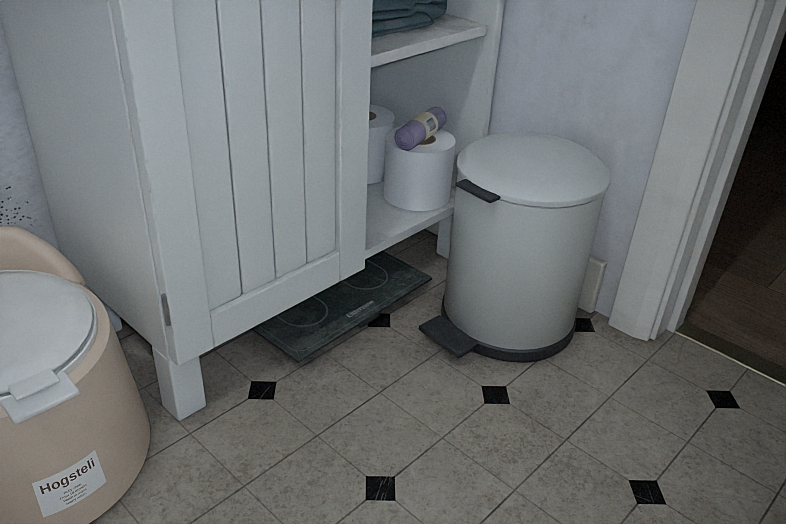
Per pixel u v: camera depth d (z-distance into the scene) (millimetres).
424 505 777
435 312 1070
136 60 607
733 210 1388
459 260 956
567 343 1009
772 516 784
